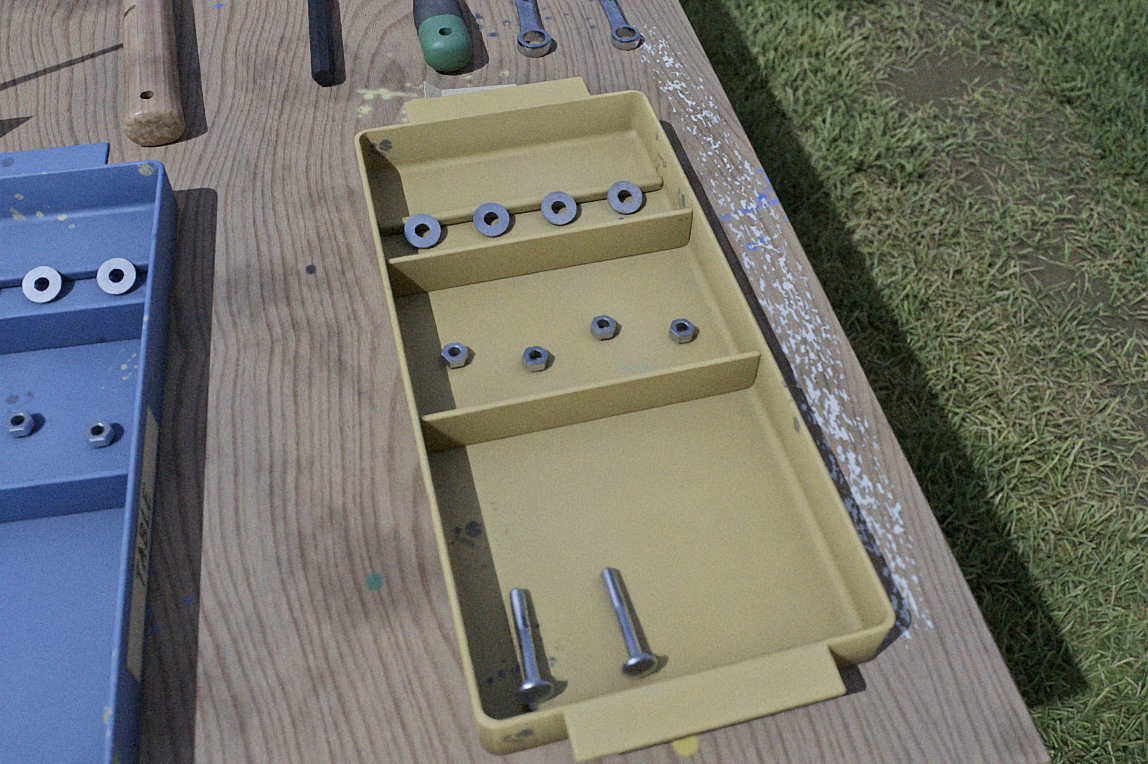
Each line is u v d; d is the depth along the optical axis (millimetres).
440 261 523
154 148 605
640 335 524
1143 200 1728
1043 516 1331
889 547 458
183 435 485
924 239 1644
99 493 446
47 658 415
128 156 600
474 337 521
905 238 1648
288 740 401
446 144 588
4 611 427
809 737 407
